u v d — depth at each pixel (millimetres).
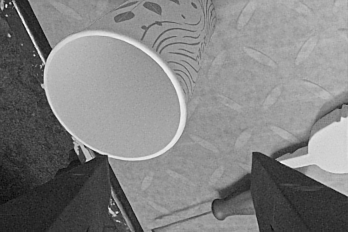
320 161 384
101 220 116
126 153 310
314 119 386
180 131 285
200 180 452
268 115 396
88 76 330
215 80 393
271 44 364
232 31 368
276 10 350
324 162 383
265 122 400
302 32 353
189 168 448
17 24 405
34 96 1811
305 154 386
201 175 448
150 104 342
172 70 268
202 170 445
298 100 381
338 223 83
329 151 377
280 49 364
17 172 2075
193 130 425
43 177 2043
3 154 2043
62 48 286
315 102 378
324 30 347
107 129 323
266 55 370
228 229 473
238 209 423
